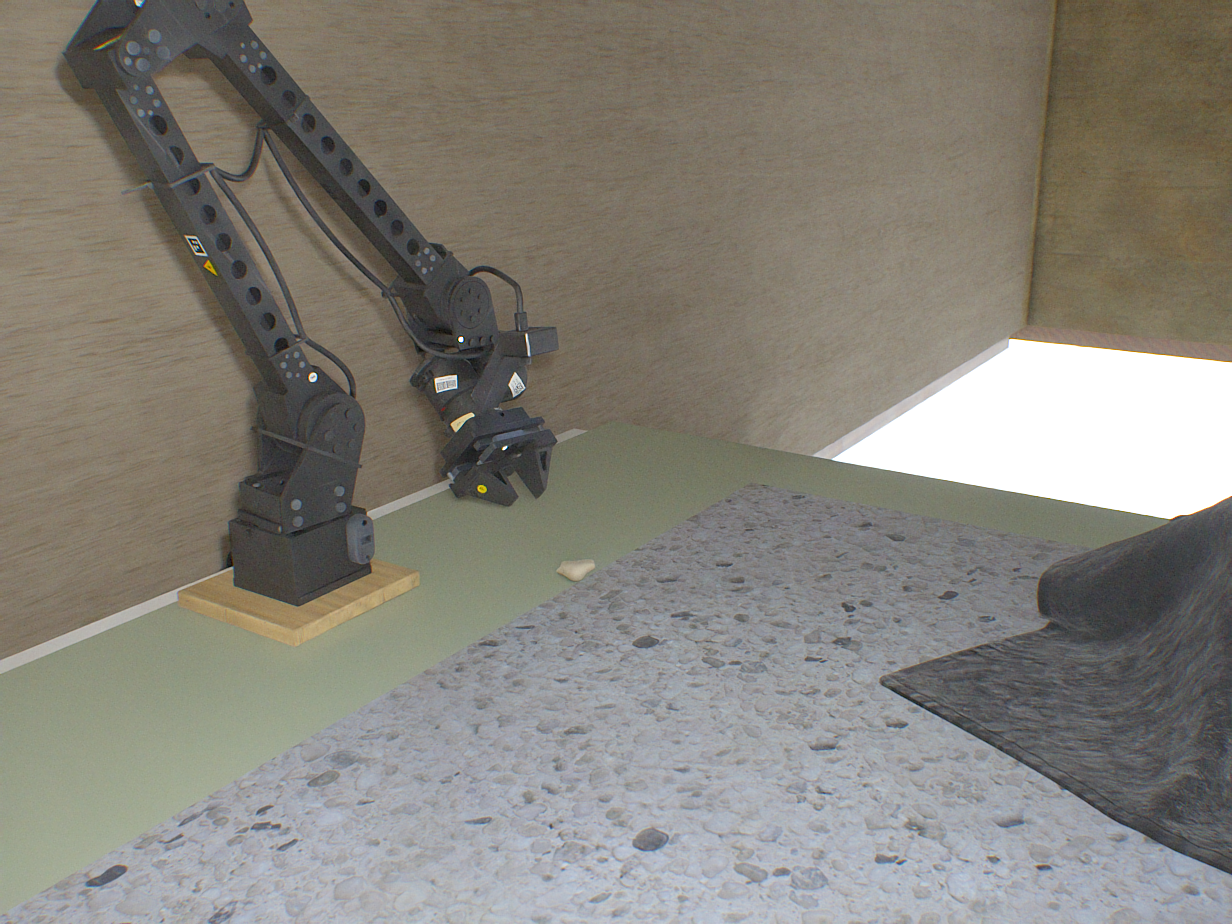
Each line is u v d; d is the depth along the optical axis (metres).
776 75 3.393
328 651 1.073
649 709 0.967
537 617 1.131
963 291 5.087
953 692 0.980
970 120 4.822
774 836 0.805
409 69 2.205
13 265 1.643
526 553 1.286
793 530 1.338
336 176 1.107
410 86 2.214
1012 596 1.166
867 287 4.196
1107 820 0.819
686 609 1.145
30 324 1.677
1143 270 5.654
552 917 0.730
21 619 1.735
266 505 1.123
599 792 0.856
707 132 3.126
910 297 4.567
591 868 0.775
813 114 3.629
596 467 1.562
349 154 1.113
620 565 1.248
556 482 1.507
